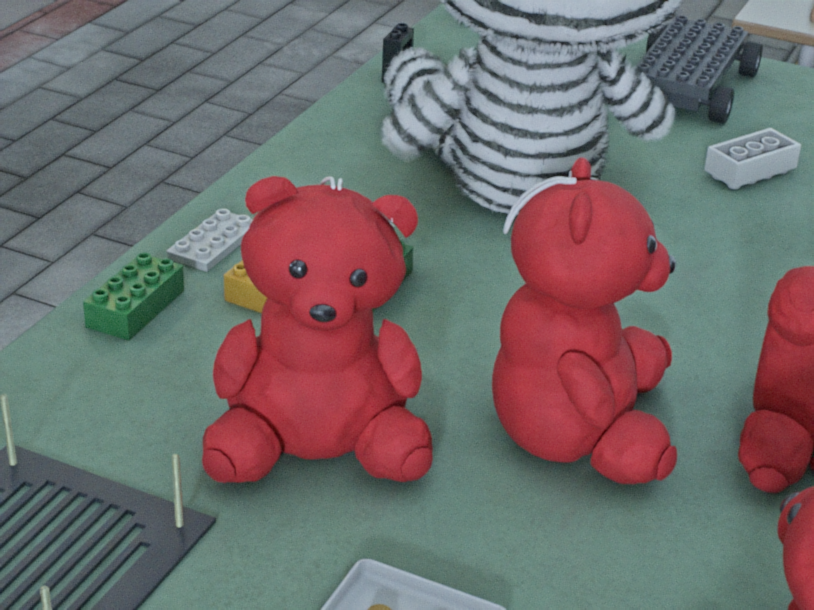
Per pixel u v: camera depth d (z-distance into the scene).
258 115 2.840
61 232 2.457
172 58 3.043
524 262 0.775
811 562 0.585
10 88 2.903
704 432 0.856
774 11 1.873
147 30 3.155
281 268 0.746
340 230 0.747
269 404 0.795
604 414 0.785
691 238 1.038
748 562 0.766
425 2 3.338
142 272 0.941
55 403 0.857
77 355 0.897
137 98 2.883
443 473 0.817
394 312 0.948
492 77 1.012
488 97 1.012
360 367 0.799
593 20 0.902
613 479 0.803
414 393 0.805
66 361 0.891
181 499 0.761
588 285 0.760
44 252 2.404
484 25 0.929
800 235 1.047
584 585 0.748
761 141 1.116
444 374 0.894
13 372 0.880
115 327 0.911
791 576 0.593
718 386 0.893
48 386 0.870
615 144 1.153
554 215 0.767
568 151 1.018
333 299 0.744
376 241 0.754
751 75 1.258
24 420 0.843
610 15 0.906
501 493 0.805
